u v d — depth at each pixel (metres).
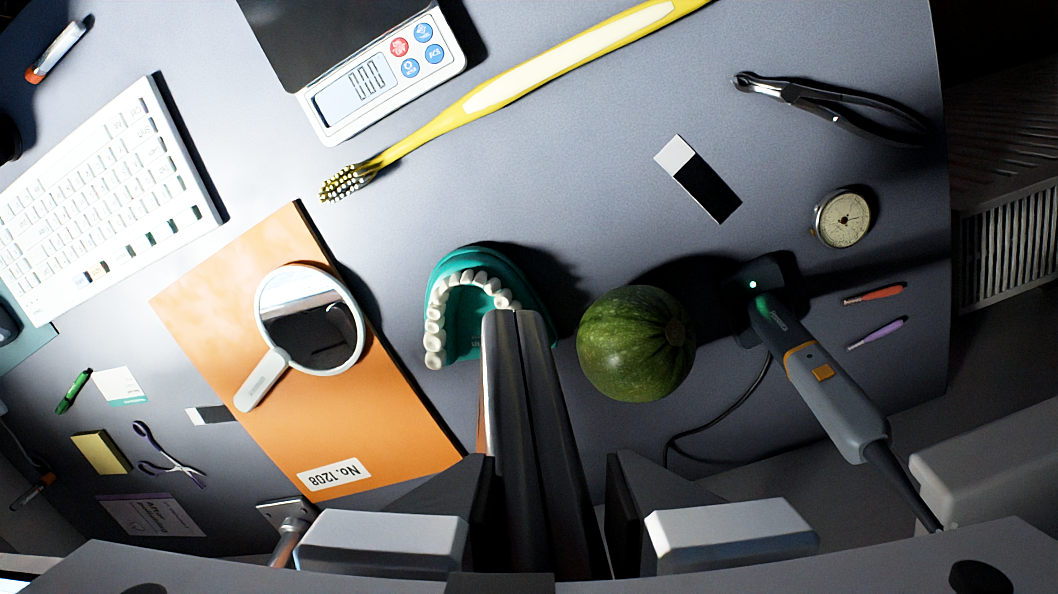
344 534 0.056
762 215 0.343
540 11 0.294
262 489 0.517
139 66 0.315
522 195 0.349
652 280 0.371
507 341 0.147
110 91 0.324
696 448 0.442
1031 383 0.363
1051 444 0.207
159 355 0.440
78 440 0.508
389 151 0.331
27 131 0.341
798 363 0.264
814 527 0.354
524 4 0.292
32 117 0.335
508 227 0.360
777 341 0.293
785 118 0.312
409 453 0.458
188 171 0.342
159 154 0.332
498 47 0.306
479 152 0.338
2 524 0.554
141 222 0.363
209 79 0.319
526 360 0.138
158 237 0.362
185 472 0.522
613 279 0.373
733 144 0.323
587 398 0.422
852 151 0.317
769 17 0.284
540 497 0.089
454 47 0.294
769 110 0.311
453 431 0.448
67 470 0.560
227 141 0.340
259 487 0.516
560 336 0.397
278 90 0.323
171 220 0.361
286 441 0.467
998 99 0.648
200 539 0.589
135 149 0.334
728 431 0.431
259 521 0.548
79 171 0.341
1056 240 0.428
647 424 0.431
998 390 0.377
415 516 0.062
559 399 0.122
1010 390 0.370
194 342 0.421
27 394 0.496
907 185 0.323
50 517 0.628
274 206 0.362
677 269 0.366
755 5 0.281
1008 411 0.353
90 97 0.326
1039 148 0.435
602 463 0.455
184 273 0.395
